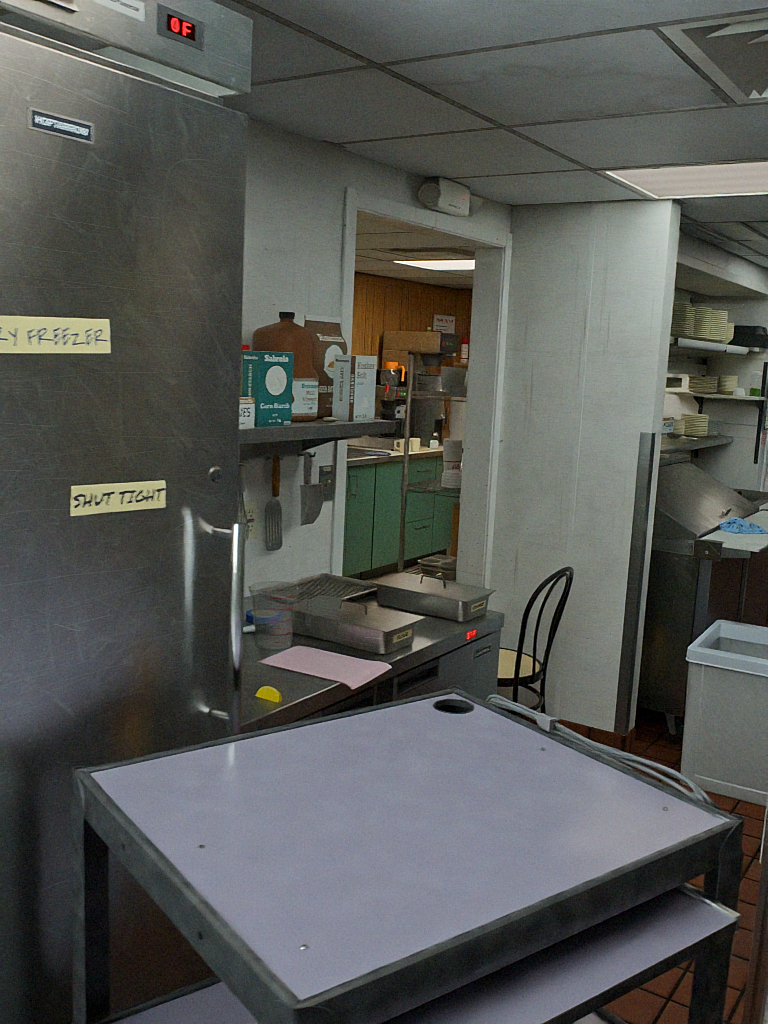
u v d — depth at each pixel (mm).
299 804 1208
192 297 1421
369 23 1823
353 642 2364
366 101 2390
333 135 2782
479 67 2069
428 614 2701
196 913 969
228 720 1535
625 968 1050
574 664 3966
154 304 1362
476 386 4029
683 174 3127
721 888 1194
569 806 1237
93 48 2041
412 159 3055
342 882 1034
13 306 1175
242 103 2461
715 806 1273
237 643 1513
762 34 1888
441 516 7623
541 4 1674
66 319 1242
